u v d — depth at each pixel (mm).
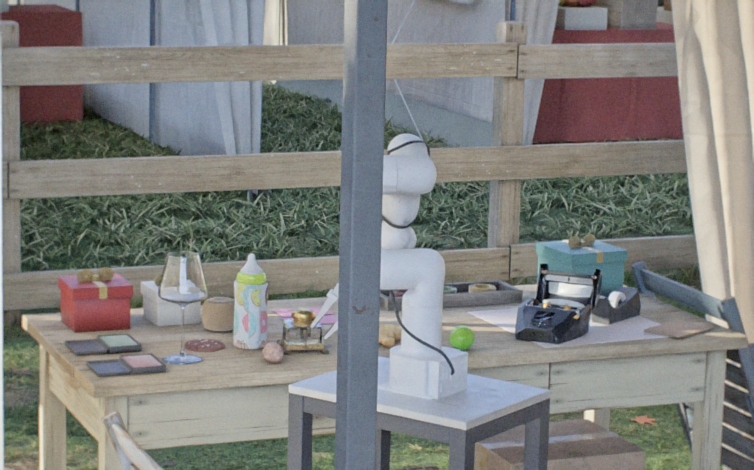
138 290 8120
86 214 10020
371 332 1958
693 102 5464
